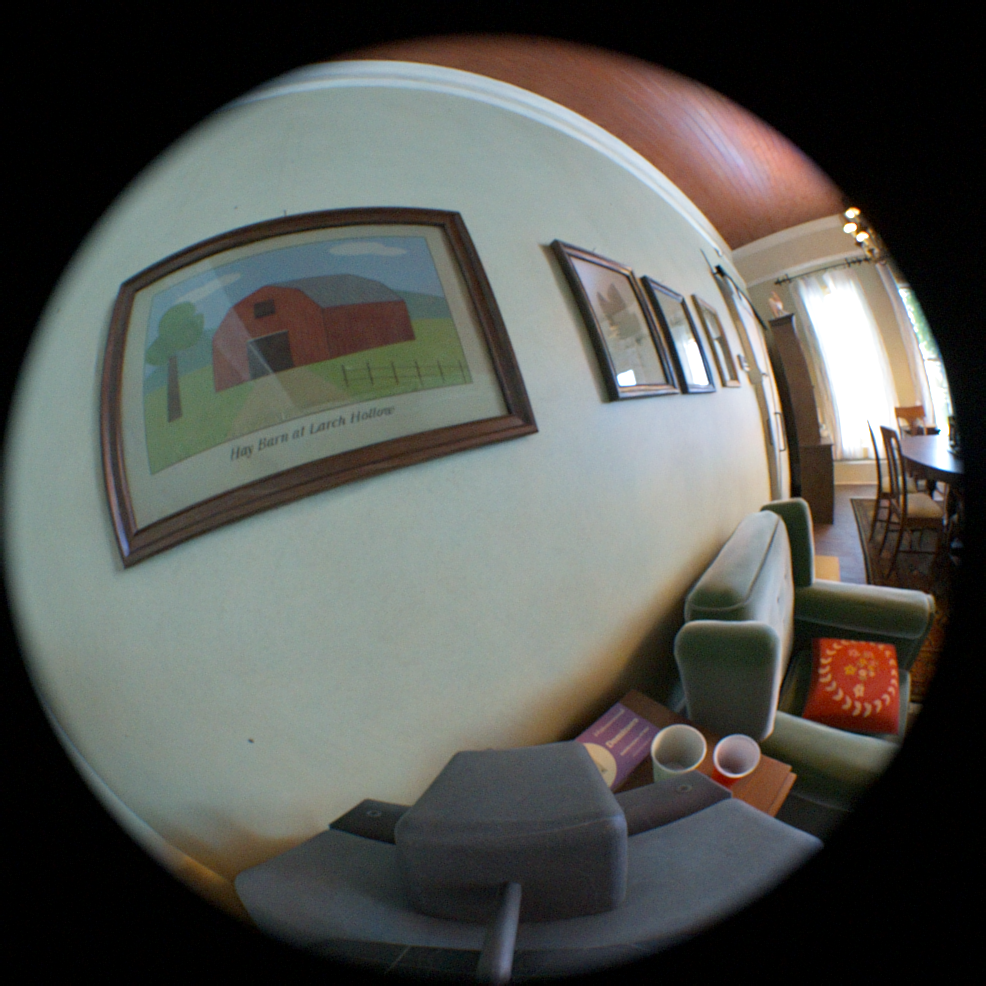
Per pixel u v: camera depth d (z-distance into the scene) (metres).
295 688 0.241
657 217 0.707
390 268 0.269
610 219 0.505
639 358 0.487
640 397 0.468
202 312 0.173
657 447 0.517
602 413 0.437
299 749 0.234
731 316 1.039
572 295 0.412
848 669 0.229
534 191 0.382
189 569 0.194
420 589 0.308
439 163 0.283
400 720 0.295
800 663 0.435
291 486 0.233
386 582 0.291
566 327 0.402
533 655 0.383
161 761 0.118
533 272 0.374
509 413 0.345
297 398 0.239
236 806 0.165
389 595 0.293
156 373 0.156
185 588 0.190
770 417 1.097
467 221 0.317
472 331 0.322
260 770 0.203
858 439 1.293
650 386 0.490
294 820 0.206
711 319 0.782
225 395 0.203
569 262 0.383
